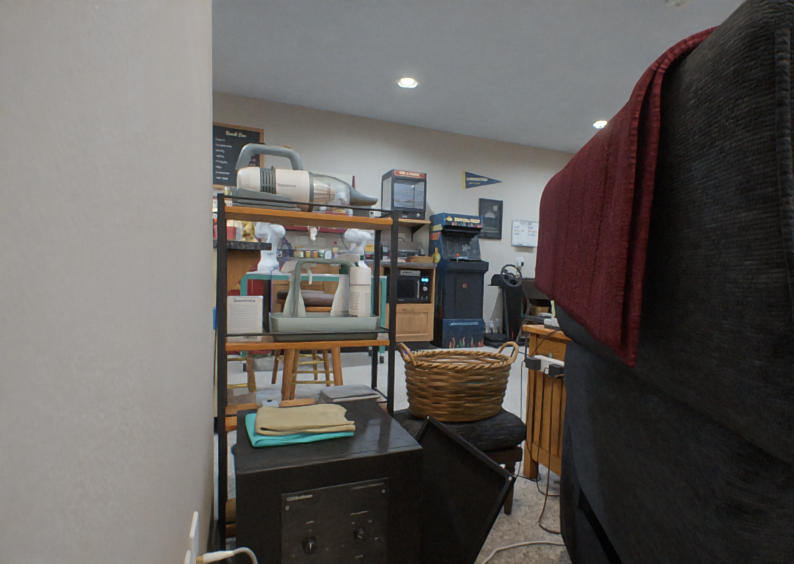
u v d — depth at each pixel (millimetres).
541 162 5679
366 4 2758
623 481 650
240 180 1153
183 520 535
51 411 161
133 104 285
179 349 500
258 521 786
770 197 296
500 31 3014
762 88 291
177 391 484
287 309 1295
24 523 141
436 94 4093
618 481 675
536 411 1695
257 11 2869
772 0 287
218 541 1118
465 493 1106
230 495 1531
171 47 442
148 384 331
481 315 4930
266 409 1030
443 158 5140
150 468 339
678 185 396
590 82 3746
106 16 228
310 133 4539
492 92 4010
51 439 161
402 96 4163
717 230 347
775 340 308
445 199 5191
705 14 2752
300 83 3946
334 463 832
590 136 5148
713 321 371
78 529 188
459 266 4674
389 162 4890
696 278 387
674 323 441
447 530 1096
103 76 223
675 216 408
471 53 3322
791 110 283
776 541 366
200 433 763
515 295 5354
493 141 5381
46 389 157
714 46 337
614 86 3808
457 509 1102
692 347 413
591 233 554
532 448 1712
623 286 422
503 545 1294
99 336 216
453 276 4760
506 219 5540
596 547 900
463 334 4836
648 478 547
